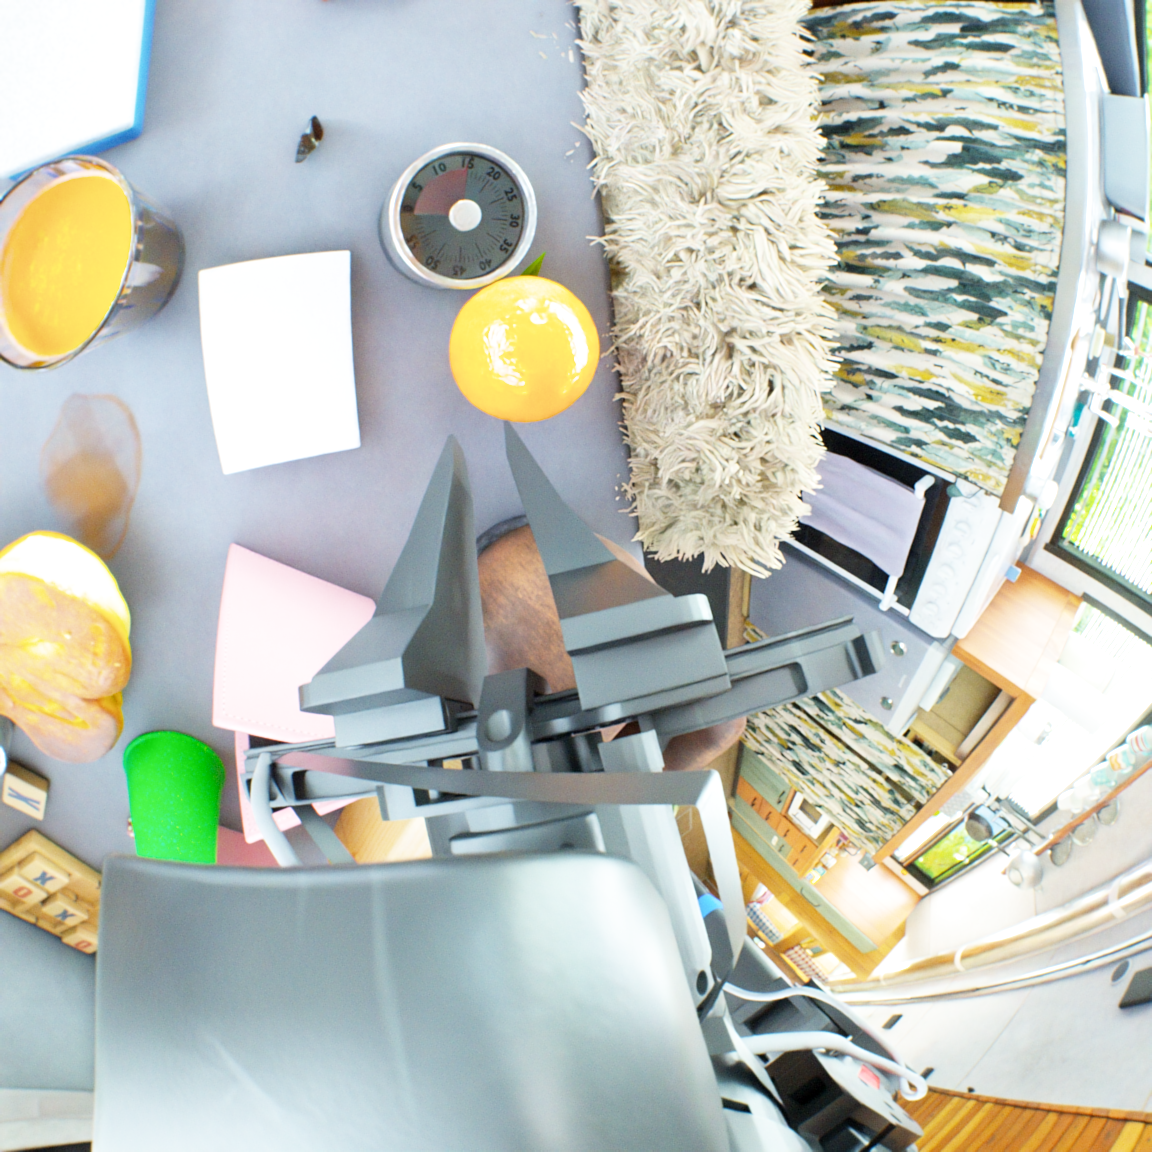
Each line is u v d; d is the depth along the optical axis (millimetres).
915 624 1390
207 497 188
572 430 313
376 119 144
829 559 1515
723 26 144
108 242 63
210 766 233
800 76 190
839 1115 59
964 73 435
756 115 194
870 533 1232
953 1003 1519
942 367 856
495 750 80
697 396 305
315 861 347
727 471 314
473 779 59
